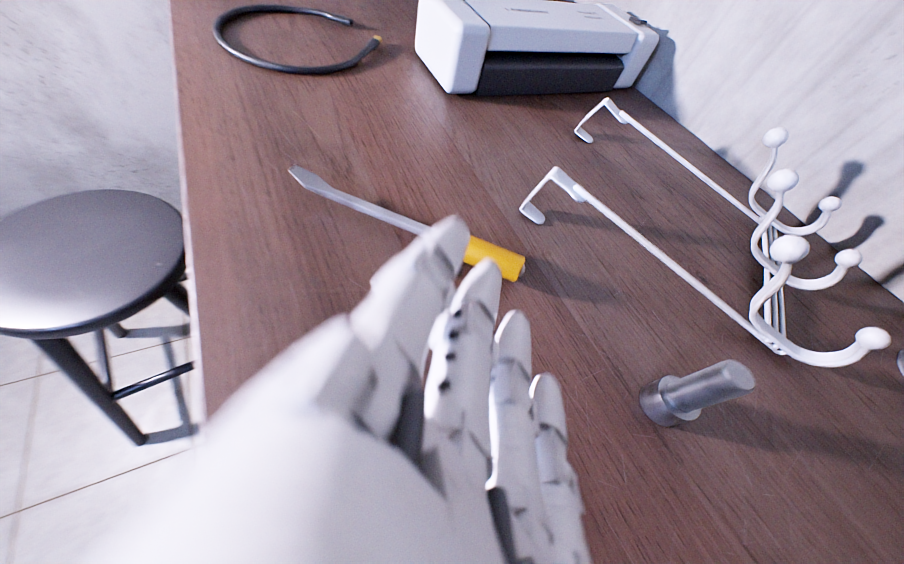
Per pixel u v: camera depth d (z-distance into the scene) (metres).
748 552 0.196
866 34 0.346
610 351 0.256
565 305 0.273
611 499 0.198
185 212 0.254
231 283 0.228
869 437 0.258
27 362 0.808
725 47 0.450
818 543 0.206
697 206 0.394
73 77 0.655
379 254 0.266
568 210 0.343
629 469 0.210
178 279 0.547
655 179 0.410
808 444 0.244
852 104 0.366
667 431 0.229
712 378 0.193
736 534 0.200
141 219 0.576
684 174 0.431
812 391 0.272
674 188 0.407
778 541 0.203
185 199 0.260
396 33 0.503
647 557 0.185
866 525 0.219
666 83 0.525
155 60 0.684
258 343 0.209
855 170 0.375
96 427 0.764
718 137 0.482
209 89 0.342
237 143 0.306
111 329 0.826
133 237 0.555
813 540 0.207
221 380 0.193
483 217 0.313
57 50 0.618
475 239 0.262
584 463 0.206
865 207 0.376
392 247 0.272
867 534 0.215
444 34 0.386
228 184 0.276
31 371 0.799
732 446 0.232
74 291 0.489
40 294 0.477
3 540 0.640
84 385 0.583
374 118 0.369
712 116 0.482
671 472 0.213
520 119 0.430
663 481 0.209
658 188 0.400
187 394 0.835
